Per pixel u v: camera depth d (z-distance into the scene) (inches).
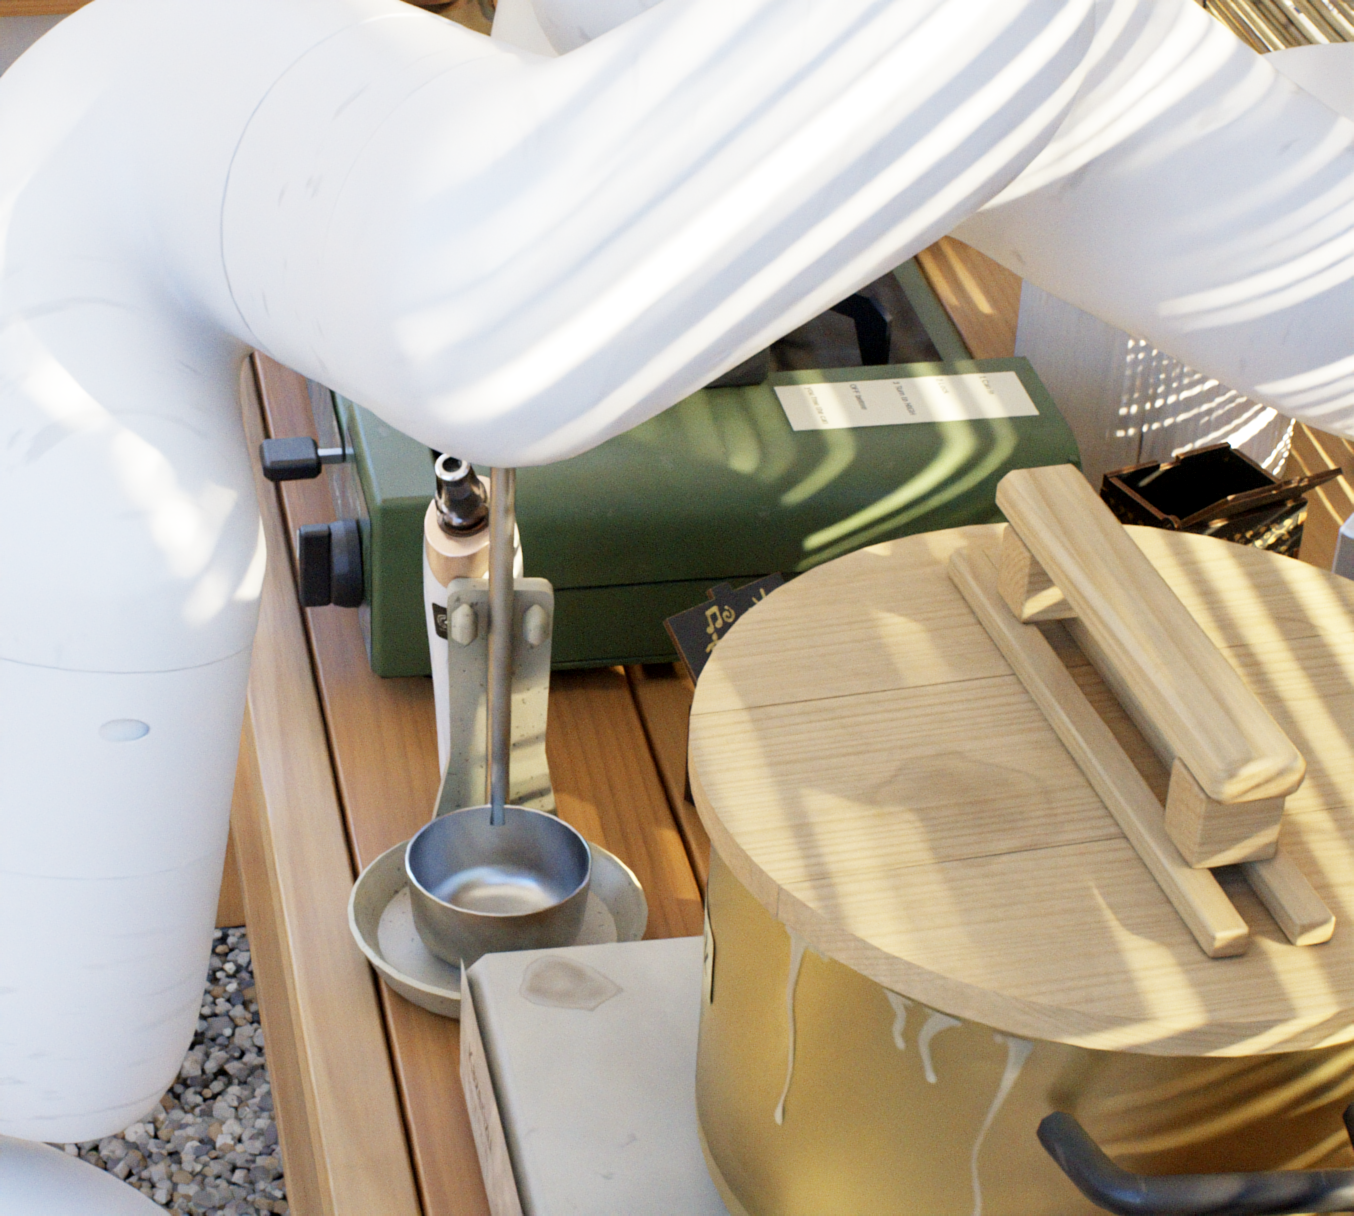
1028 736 36.62
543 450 27.38
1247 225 33.25
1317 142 33.23
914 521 51.60
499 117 26.32
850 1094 35.17
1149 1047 32.74
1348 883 34.40
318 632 54.10
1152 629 35.04
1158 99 33.05
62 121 29.36
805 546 51.59
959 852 34.83
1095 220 33.51
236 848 82.24
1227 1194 32.15
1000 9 28.21
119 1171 86.06
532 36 54.28
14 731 28.73
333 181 27.02
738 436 51.92
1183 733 33.67
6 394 28.39
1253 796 33.15
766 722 36.84
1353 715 36.97
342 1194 42.94
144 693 28.80
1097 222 33.53
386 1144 43.75
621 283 26.79
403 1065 45.08
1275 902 33.74
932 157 28.27
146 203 29.31
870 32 27.51
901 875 34.50
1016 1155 34.25
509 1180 40.07
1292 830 35.17
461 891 47.59
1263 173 33.14
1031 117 28.89
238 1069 89.48
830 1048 35.15
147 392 28.90
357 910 46.84
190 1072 89.53
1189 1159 33.91
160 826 29.41
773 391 53.14
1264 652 38.03
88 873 29.21
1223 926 33.22
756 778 35.95
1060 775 36.00
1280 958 33.36
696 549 51.35
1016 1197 34.54
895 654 37.99
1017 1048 33.54
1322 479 52.92
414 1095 44.57
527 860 47.57
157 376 29.07
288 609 54.68
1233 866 34.64
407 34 28.00
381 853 49.09
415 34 27.98
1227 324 33.80
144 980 29.91
